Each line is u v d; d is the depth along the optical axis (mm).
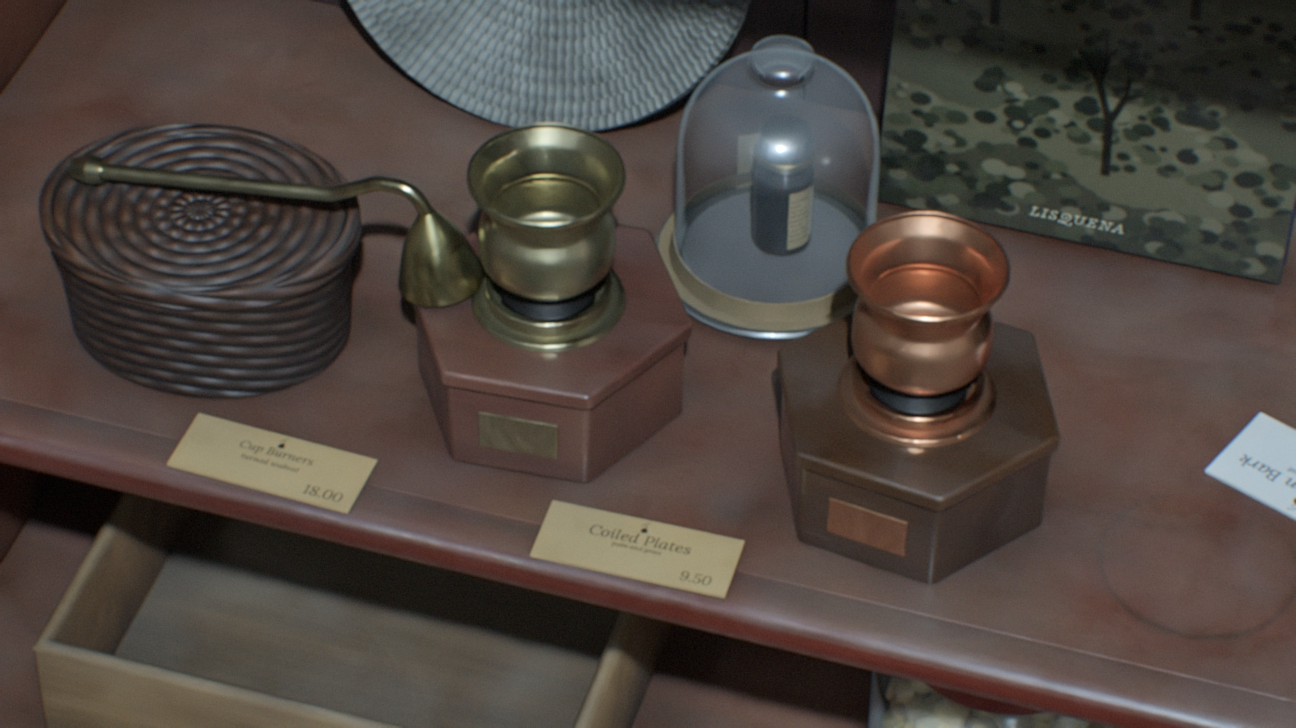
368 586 1637
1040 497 1336
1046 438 1313
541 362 1342
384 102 1536
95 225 1382
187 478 1368
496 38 1521
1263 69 1398
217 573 1643
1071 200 1456
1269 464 1373
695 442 1382
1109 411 1396
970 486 1296
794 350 1348
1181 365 1416
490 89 1523
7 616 1630
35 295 1442
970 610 1317
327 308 1387
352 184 1353
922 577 1324
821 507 1323
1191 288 1451
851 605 1318
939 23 1431
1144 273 1457
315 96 1539
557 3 1510
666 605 1325
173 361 1384
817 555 1337
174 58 1558
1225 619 1314
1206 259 1452
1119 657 1300
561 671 1599
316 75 1550
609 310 1359
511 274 1329
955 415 1310
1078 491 1363
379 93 1541
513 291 1335
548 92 1517
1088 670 1295
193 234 1378
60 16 1580
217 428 1384
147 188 1399
